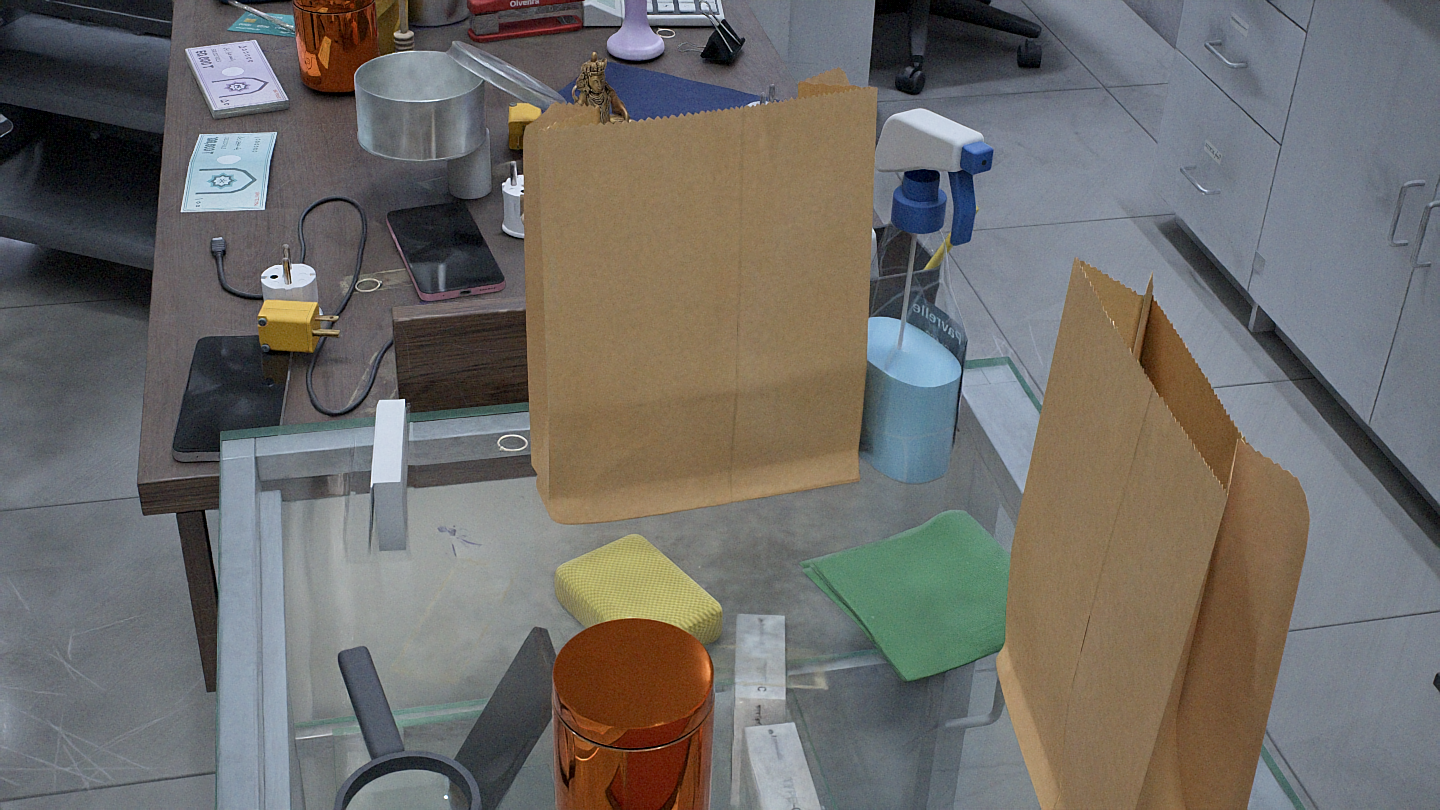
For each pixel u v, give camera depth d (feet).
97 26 10.662
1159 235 11.404
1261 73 9.944
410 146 4.940
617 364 3.472
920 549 3.626
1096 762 2.752
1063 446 2.887
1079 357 2.823
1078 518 2.817
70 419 9.334
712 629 3.356
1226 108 10.369
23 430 9.239
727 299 3.471
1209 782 2.681
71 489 8.837
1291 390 9.947
